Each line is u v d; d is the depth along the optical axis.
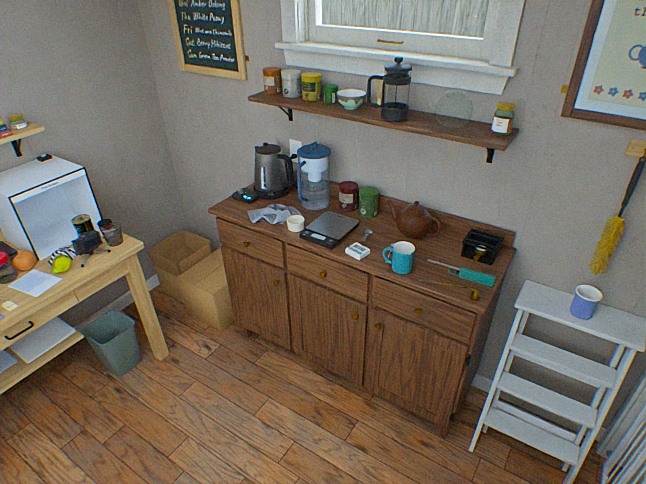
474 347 1.663
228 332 2.579
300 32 1.815
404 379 1.877
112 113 2.311
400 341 1.772
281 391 2.230
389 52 1.642
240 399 2.191
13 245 1.999
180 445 1.985
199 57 2.170
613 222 1.442
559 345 1.857
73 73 2.077
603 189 1.463
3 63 1.817
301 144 2.100
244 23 1.937
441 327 1.600
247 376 2.311
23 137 1.977
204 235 2.963
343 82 1.812
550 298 1.690
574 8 1.263
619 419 1.770
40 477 1.855
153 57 2.374
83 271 1.831
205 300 2.504
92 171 2.318
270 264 2.015
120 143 2.406
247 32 1.952
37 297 1.693
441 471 1.873
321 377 2.302
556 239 1.639
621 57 1.249
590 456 1.912
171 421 2.088
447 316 1.559
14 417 2.102
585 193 1.502
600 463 1.885
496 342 2.038
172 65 2.323
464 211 1.797
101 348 2.155
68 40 2.010
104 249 1.966
